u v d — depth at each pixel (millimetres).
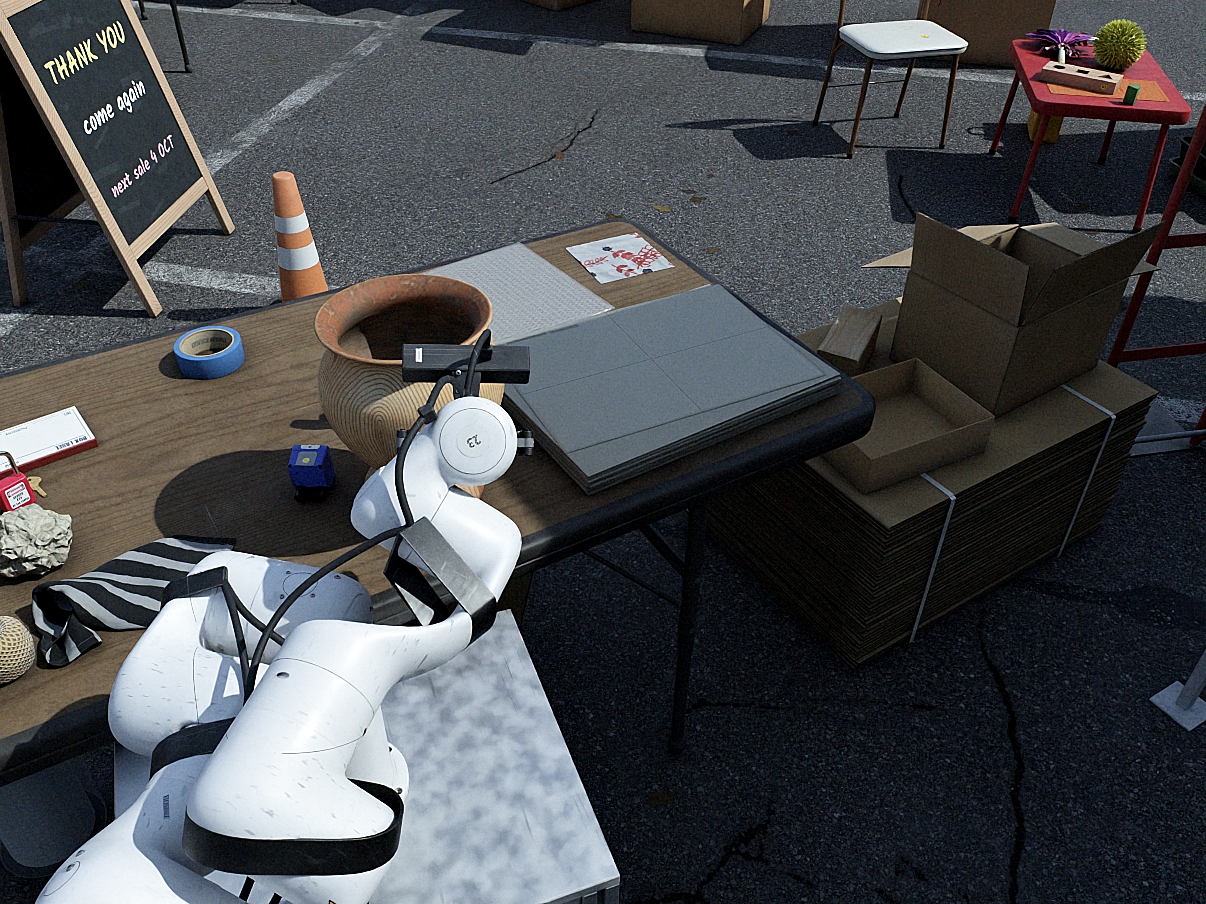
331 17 5579
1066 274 1904
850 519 1946
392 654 755
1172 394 2894
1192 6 6004
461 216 3706
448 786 1110
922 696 2054
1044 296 1919
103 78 3000
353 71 4903
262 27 5421
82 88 2909
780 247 3555
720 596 2259
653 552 2364
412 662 772
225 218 3537
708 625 2193
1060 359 2134
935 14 5031
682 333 1650
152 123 3203
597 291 1821
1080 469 2194
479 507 852
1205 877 1761
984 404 2096
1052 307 1985
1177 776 1917
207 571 913
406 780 1104
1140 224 3658
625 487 1404
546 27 5496
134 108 3125
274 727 687
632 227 2019
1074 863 1778
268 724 689
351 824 689
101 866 674
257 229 3602
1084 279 1978
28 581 1249
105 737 1116
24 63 2694
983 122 4507
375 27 5451
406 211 3732
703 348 1617
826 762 1930
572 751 1940
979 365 2071
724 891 1729
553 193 3870
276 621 811
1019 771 1921
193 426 1496
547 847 1056
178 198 3298
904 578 1999
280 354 1648
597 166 4072
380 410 1152
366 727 740
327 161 4071
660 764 1921
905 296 2170
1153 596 2279
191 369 1580
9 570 1228
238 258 3435
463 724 1173
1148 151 4278
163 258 3427
